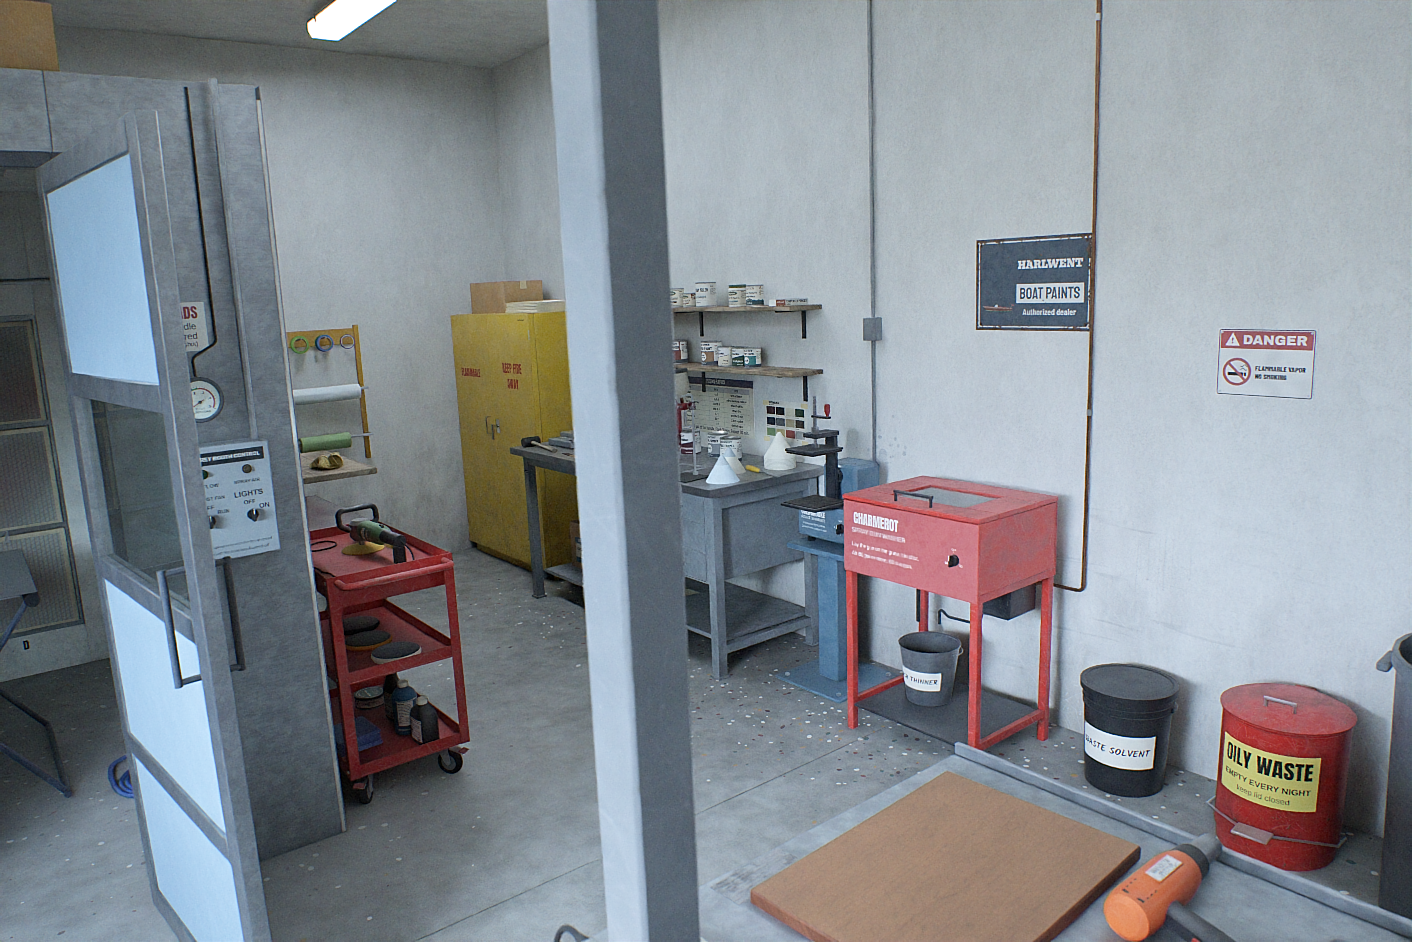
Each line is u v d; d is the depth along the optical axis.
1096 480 3.543
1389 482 2.799
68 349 2.502
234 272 2.784
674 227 5.265
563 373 5.912
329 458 3.299
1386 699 2.884
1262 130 2.927
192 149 2.711
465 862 3.051
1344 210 2.786
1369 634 2.898
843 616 4.271
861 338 4.336
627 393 0.702
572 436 5.527
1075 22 3.340
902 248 4.082
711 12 4.783
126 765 3.771
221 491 2.788
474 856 3.083
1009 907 1.348
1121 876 1.444
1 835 3.271
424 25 5.459
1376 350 2.776
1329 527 2.946
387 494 6.485
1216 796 3.002
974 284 3.831
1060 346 3.578
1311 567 3.004
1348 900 1.324
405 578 3.283
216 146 2.719
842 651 4.295
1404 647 2.560
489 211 6.696
